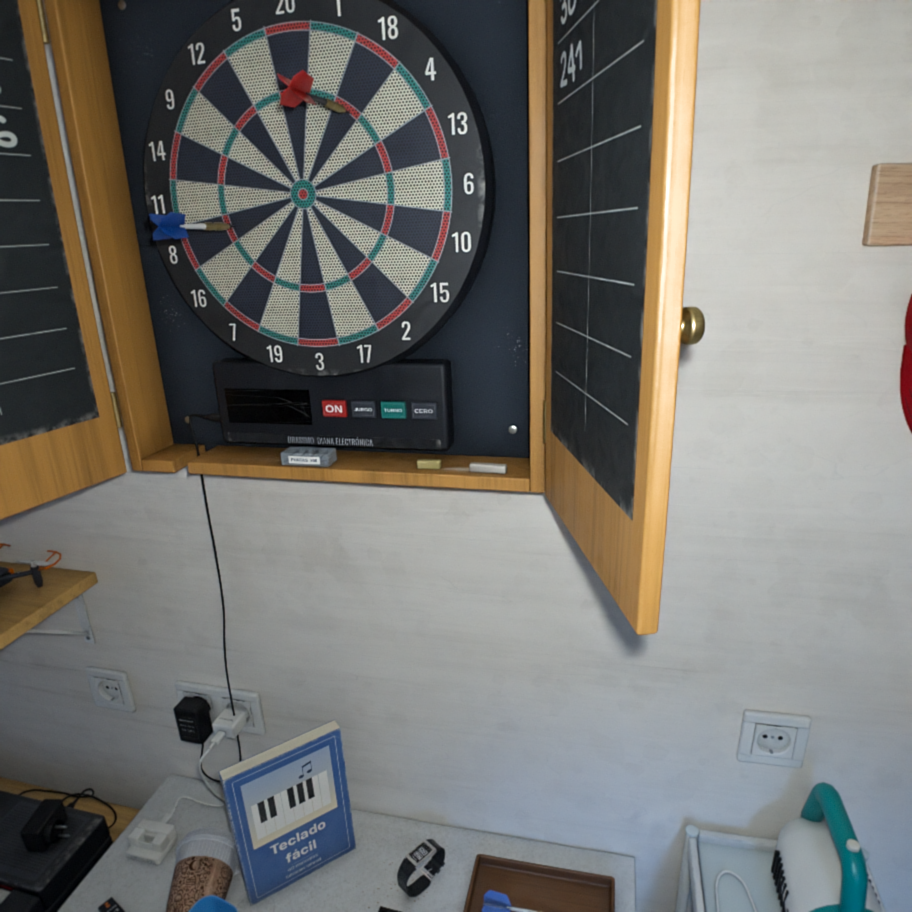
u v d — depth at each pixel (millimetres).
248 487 885
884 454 680
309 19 628
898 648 745
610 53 410
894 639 743
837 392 672
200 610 980
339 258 701
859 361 657
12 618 879
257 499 888
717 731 839
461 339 736
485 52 634
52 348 708
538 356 651
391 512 845
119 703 1080
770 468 713
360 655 935
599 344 478
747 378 689
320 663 958
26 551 1029
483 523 819
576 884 891
